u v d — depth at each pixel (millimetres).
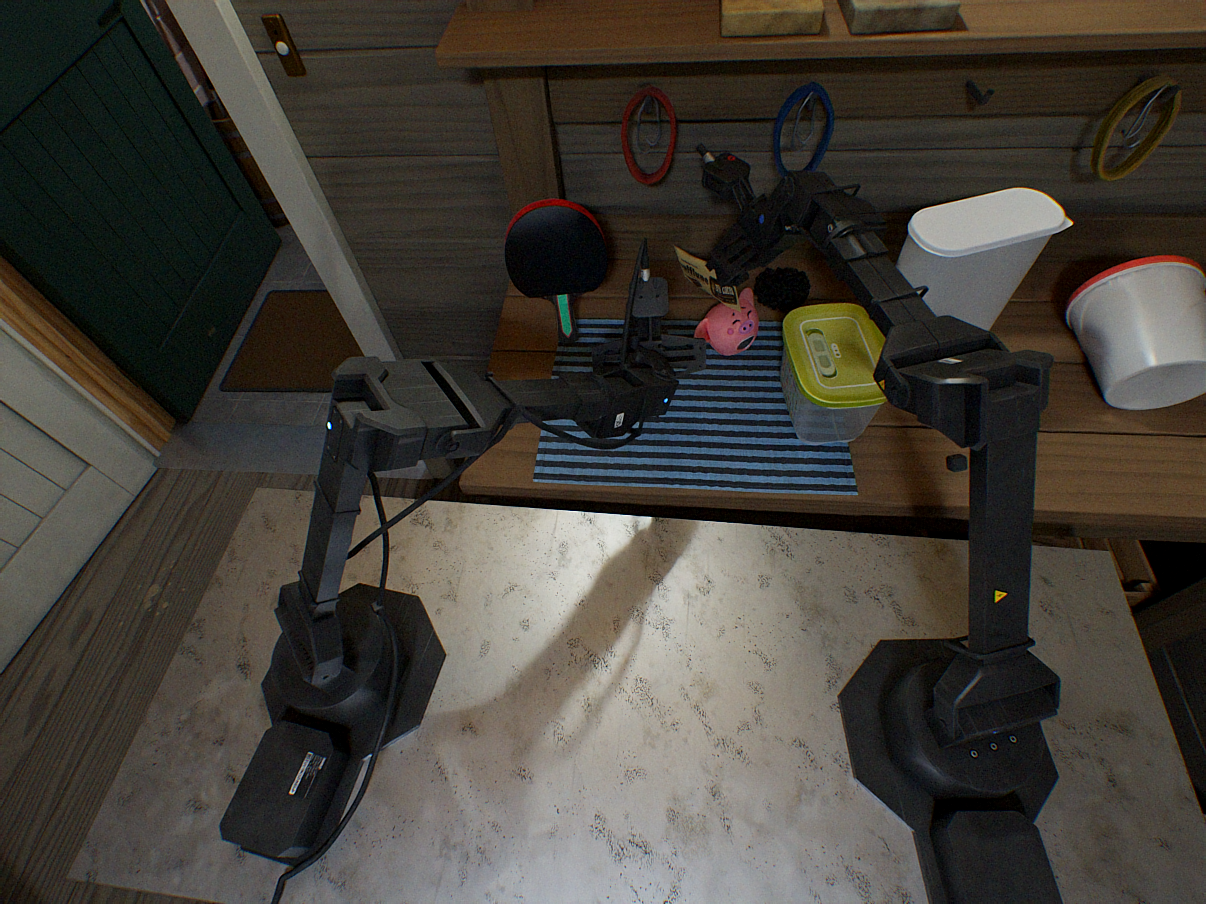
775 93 891
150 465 2001
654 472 901
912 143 985
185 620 1744
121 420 1917
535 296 970
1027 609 522
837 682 709
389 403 473
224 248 2302
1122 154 970
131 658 1693
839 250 614
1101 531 918
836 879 608
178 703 744
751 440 921
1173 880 591
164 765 706
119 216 1862
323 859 646
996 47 706
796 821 637
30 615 1726
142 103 1942
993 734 587
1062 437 890
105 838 669
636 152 1039
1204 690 1256
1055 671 700
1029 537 500
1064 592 748
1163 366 813
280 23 908
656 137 1013
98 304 1783
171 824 673
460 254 1248
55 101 1661
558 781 671
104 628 1747
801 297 1043
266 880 639
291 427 2098
